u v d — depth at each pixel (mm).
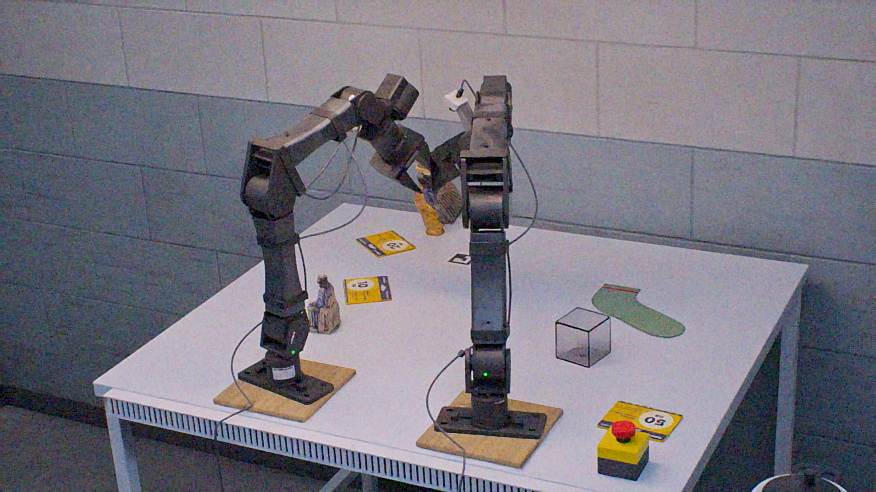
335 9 3387
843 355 3133
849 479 3246
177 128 3757
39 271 4218
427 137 3409
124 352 4186
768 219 3089
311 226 3365
